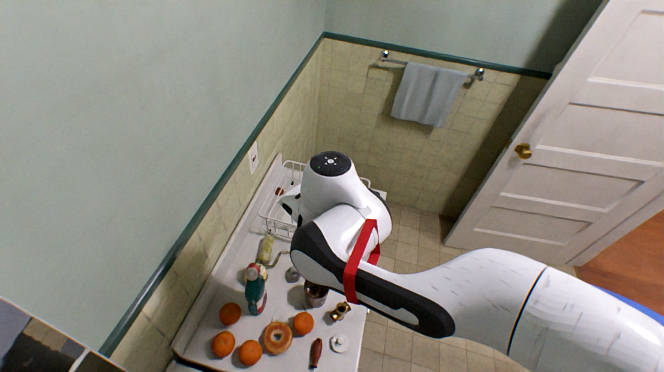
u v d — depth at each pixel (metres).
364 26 1.604
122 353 0.635
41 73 0.373
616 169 1.545
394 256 2.134
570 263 2.177
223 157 0.884
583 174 1.609
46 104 0.386
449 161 2.047
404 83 1.670
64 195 0.436
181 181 0.707
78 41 0.406
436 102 1.699
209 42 0.685
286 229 1.183
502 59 1.548
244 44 0.844
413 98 1.716
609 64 1.223
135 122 0.531
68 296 0.484
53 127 0.400
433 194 2.288
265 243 1.092
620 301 0.300
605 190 1.662
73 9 0.391
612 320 0.279
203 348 0.884
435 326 0.344
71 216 0.455
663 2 1.058
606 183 1.629
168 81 0.586
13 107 0.354
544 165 1.591
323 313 0.979
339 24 1.629
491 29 1.471
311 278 0.455
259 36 0.923
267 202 1.264
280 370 0.863
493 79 1.617
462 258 0.369
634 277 2.177
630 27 1.129
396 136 2.017
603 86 1.273
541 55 1.494
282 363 0.875
